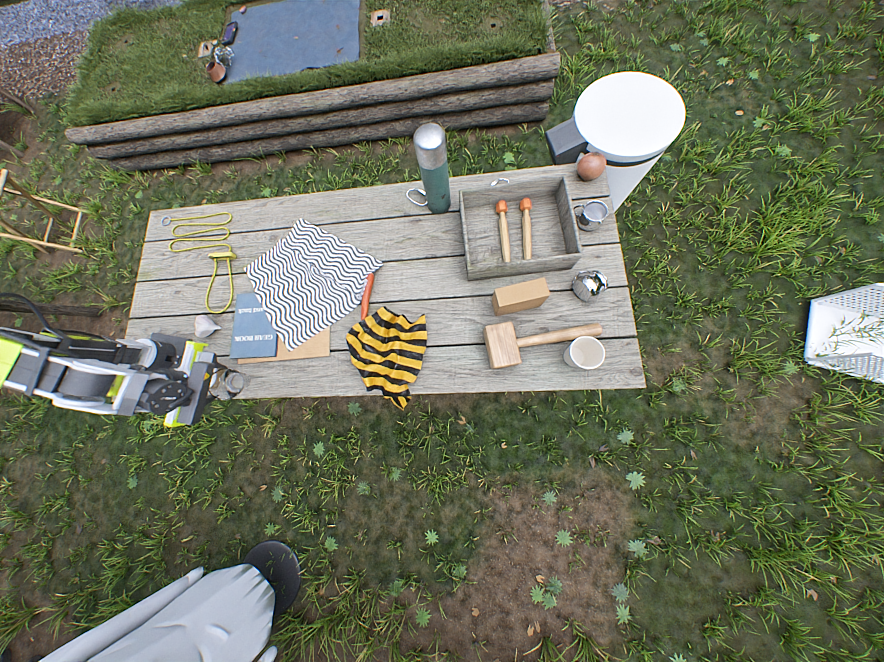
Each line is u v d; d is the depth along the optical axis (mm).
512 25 1522
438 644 1294
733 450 1314
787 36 1718
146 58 1831
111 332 1856
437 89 1583
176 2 2503
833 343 1346
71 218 2108
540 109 1705
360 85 1604
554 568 1301
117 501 1616
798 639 1151
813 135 1565
